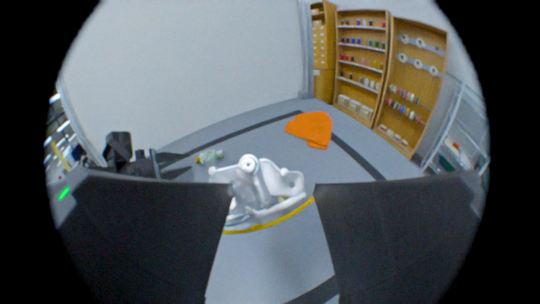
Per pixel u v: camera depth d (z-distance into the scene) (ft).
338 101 6.943
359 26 3.158
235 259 0.592
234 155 1.231
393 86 3.451
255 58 1.479
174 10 0.655
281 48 1.501
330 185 0.213
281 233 0.684
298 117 1.522
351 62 4.885
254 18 1.110
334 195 0.194
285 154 1.150
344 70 5.851
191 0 0.662
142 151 0.910
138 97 1.054
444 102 1.479
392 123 4.378
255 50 1.408
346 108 6.530
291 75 1.825
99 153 0.964
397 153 0.933
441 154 2.114
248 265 0.564
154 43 0.797
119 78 0.751
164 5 0.539
